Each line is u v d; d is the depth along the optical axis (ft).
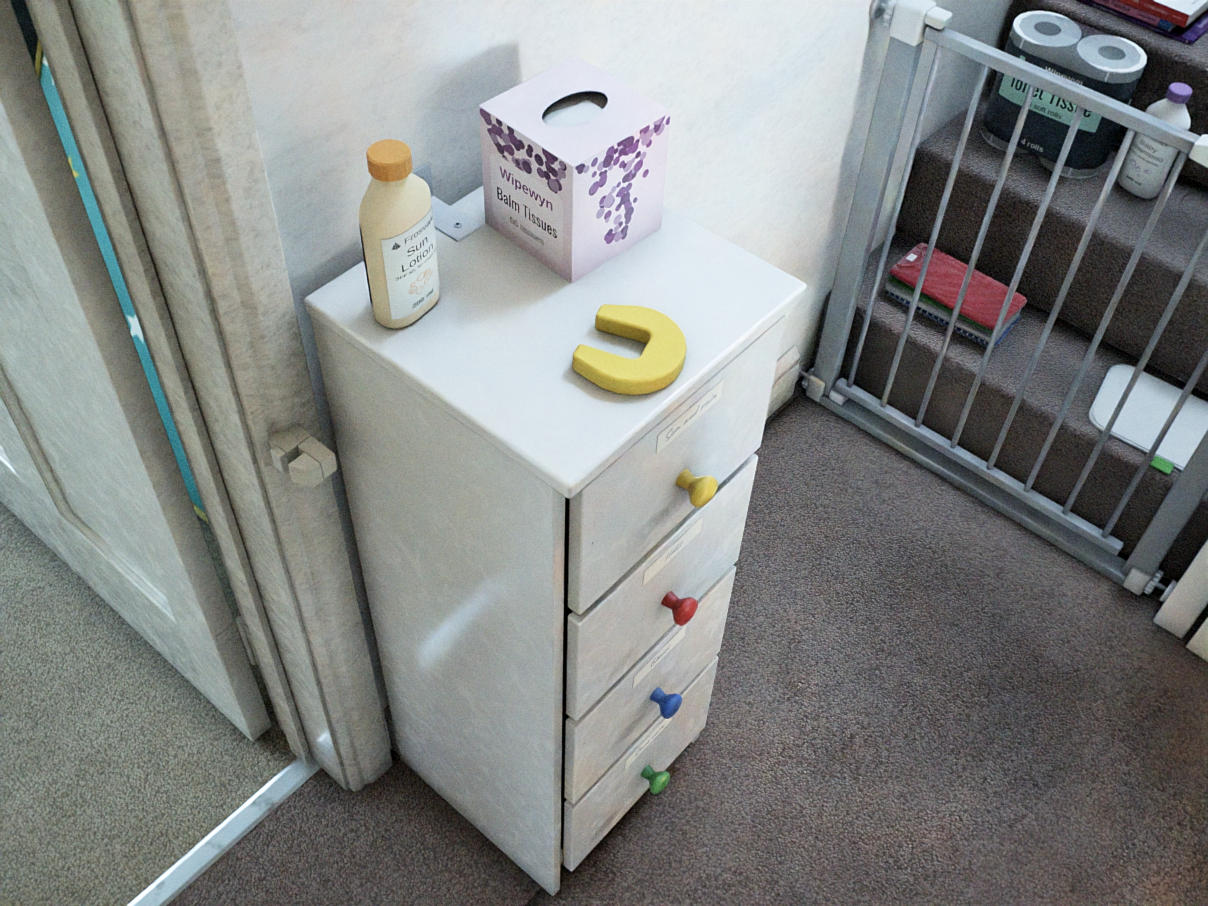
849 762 5.718
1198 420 6.328
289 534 4.084
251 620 4.759
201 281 3.240
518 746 4.455
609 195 3.434
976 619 6.259
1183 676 6.082
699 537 4.077
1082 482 6.255
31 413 5.008
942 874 5.385
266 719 5.631
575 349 3.376
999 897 5.328
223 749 5.654
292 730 5.387
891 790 5.634
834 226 6.506
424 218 3.214
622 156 3.373
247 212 3.151
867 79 5.839
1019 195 6.543
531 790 4.641
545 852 4.969
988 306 6.598
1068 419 6.333
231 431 3.753
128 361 3.842
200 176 2.995
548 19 3.774
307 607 4.412
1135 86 6.262
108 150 3.074
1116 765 5.755
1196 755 5.803
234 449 3.833
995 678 6.037
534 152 3.332
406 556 4.118
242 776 5.571
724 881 5.331
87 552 5.695
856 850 5.443
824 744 5.773
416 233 3.213
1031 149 6.656
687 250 3.664
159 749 5.643
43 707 5.761
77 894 5.202
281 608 4.522
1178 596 6.067
